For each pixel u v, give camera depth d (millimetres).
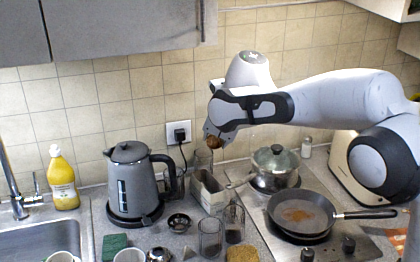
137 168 1150
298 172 1351
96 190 1377
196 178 1349
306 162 1503
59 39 837
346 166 1332
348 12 1340
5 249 1250
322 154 1546
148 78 1258
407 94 1595
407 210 1273
